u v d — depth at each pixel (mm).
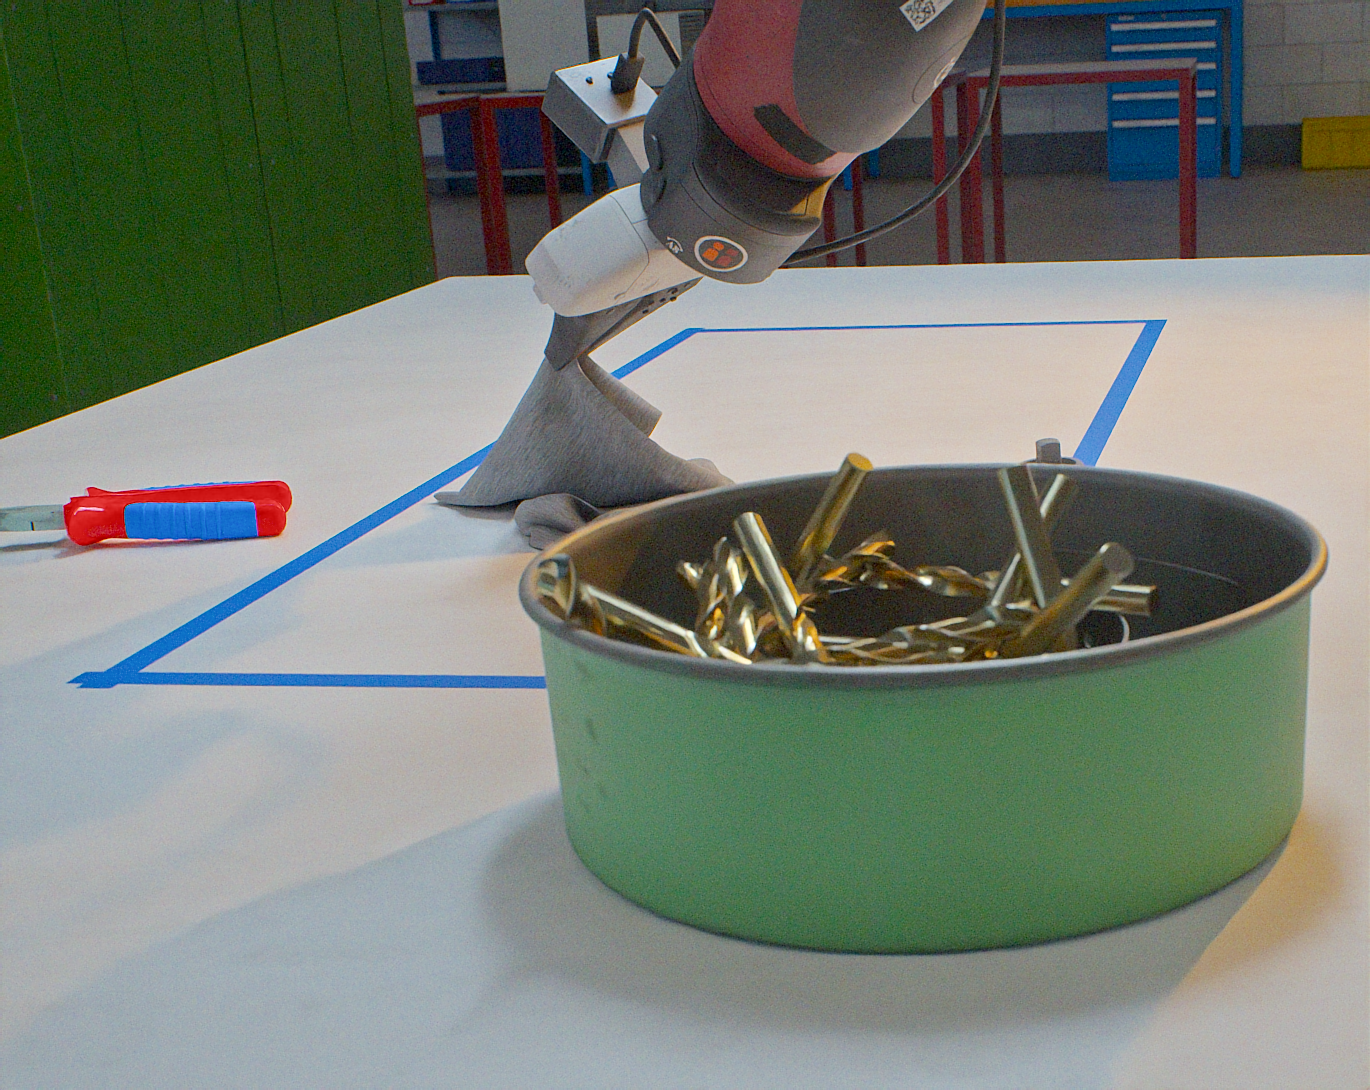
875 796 570
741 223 887
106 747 793
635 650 580
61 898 657
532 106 5633
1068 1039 539
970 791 569
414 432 1357
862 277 1984
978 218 5634
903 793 569
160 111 3634
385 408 1444
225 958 609
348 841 691
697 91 889
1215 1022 544
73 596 1005
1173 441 1224
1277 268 1910
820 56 833
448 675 857
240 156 3919
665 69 5576
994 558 793
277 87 4062
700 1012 563
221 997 585
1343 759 721
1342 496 1078
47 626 957
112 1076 544
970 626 610
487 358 1629
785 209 892
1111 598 688
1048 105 11226
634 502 1116
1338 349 1492
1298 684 636
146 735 804
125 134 3523
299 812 718
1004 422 1299
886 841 574
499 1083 531
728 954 596
